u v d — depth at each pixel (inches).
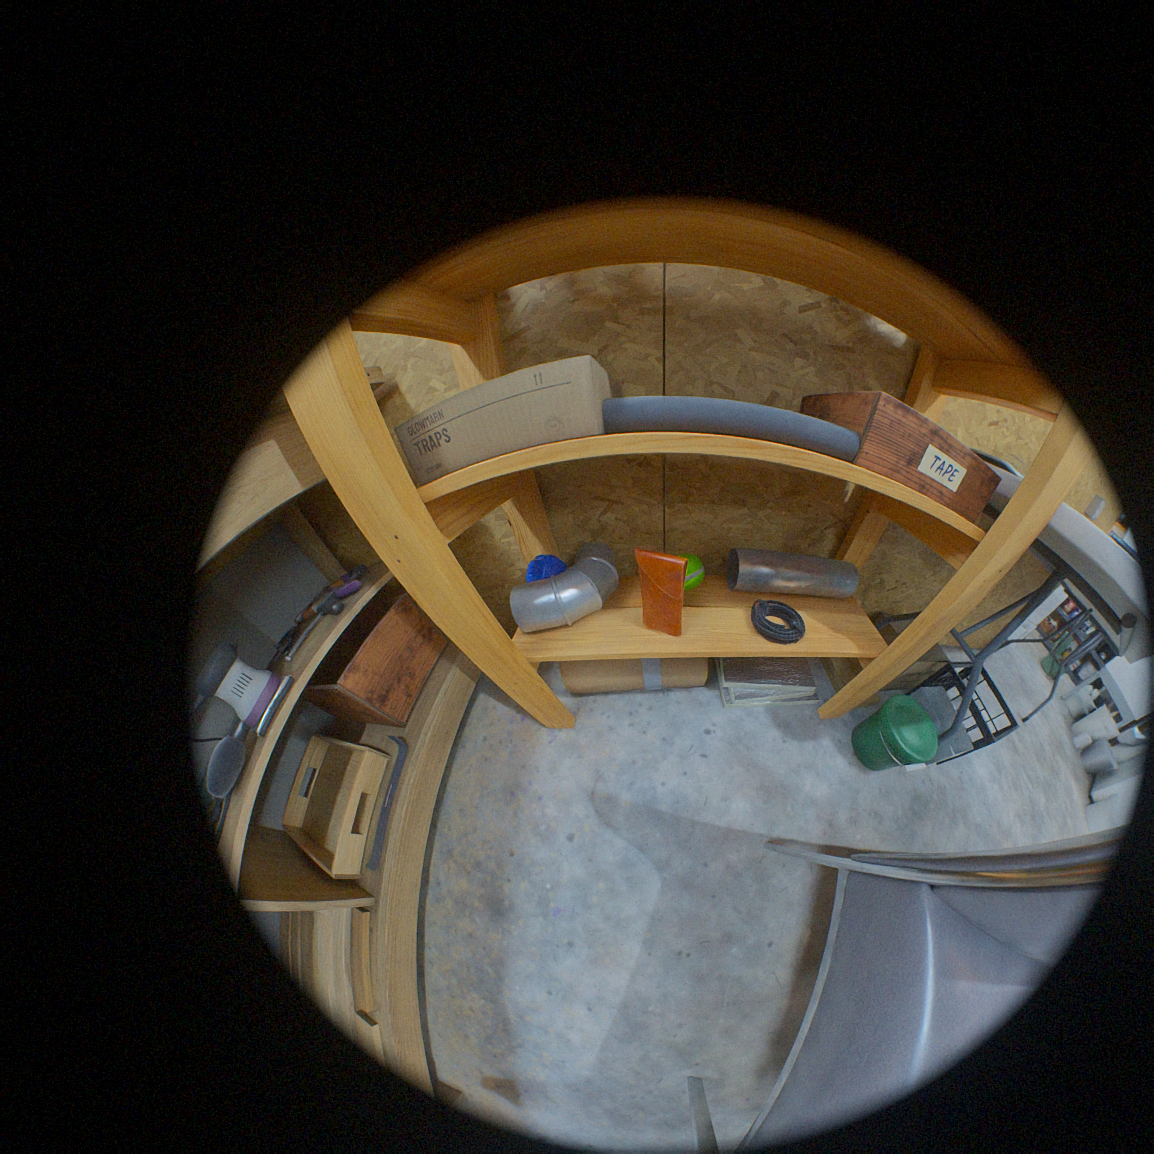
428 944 9.94
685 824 19.83
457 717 20.23
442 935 11.02
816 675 29.74
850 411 5.80
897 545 19.06
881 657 16.56
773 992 10.27
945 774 20.30
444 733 18.23
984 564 6.86
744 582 18.54
